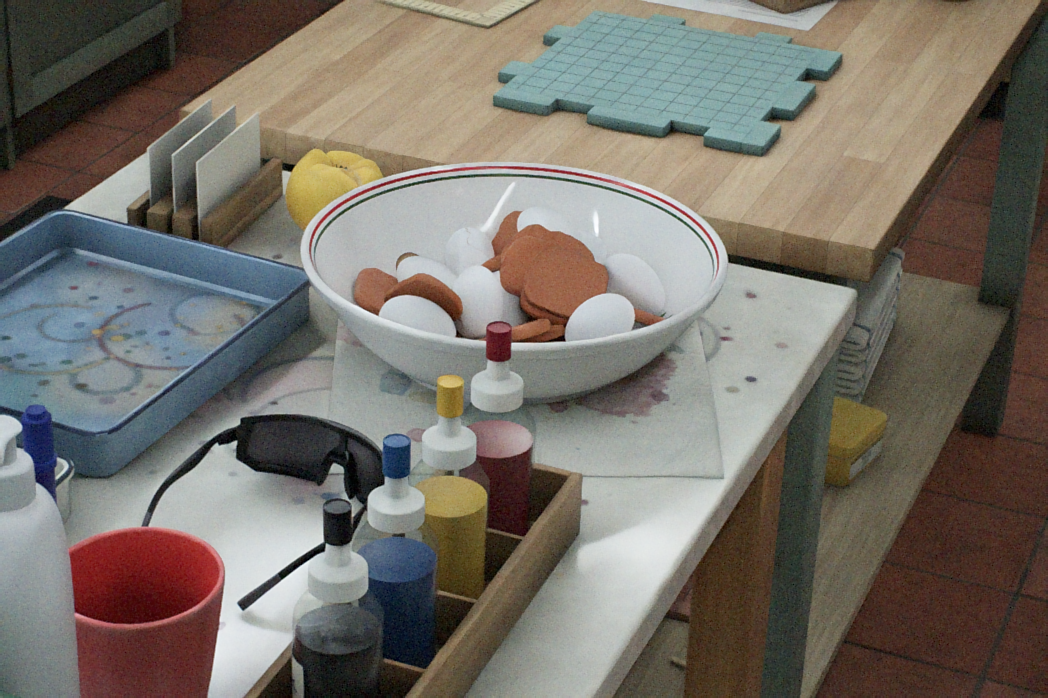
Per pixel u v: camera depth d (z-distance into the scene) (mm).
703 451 1699
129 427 1646
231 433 1621
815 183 2100
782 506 2182
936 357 3132
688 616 2543
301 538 1579
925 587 3021
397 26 2431
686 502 1637
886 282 3074
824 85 2321
